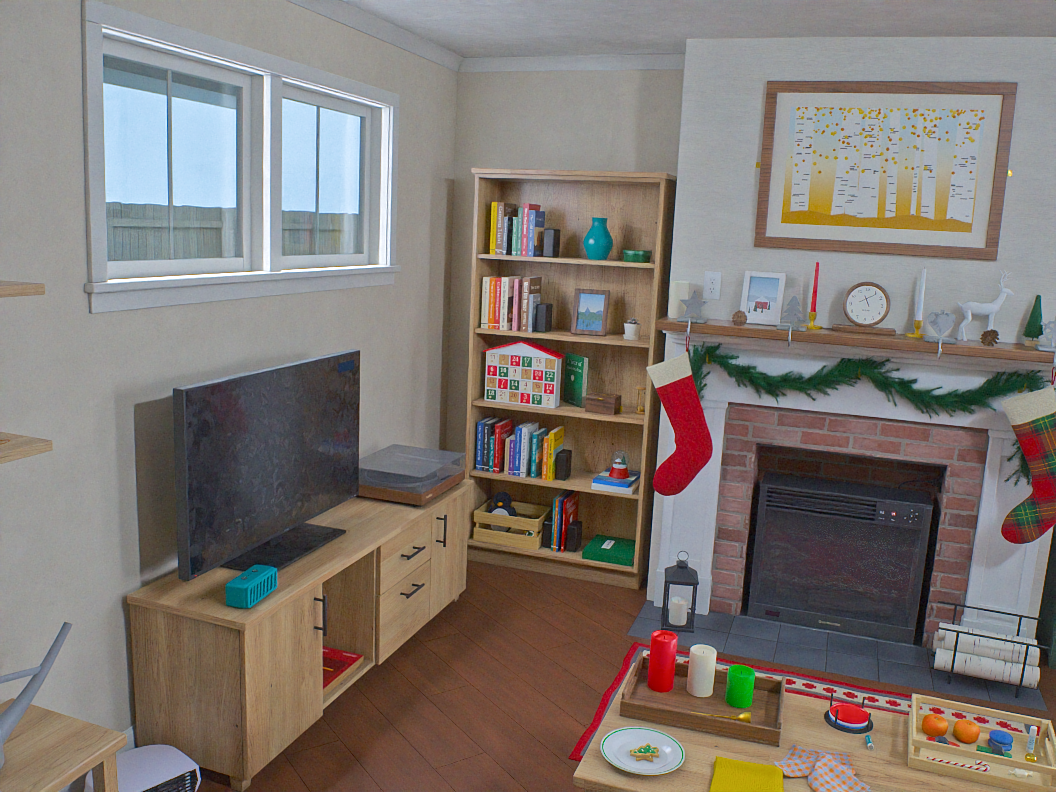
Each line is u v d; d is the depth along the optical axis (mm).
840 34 3429
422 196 4180
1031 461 3203
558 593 4138
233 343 2987
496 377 4317
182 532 2536
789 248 3640
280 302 3214
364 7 3369
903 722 2306
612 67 4125
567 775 2747
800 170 3591
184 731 2609
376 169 3862
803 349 3595
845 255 3595
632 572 4218
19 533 2245
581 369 4252
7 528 2209
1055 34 3189
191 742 2606
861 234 3551
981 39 3309
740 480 3870
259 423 2802
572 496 4386
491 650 3549
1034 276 3374
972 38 3319
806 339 3448
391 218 3887
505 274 4462
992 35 3277
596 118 4198
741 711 2322
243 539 2783
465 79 4384
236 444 2703
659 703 2348
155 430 2679
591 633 3740
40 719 2150
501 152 4380
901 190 3476
